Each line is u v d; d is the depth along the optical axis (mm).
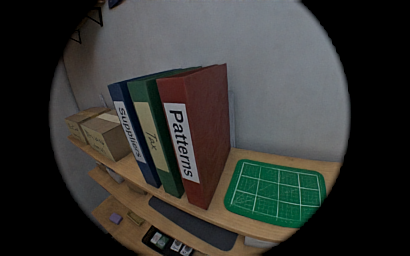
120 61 598
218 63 396
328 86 285
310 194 261
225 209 278
